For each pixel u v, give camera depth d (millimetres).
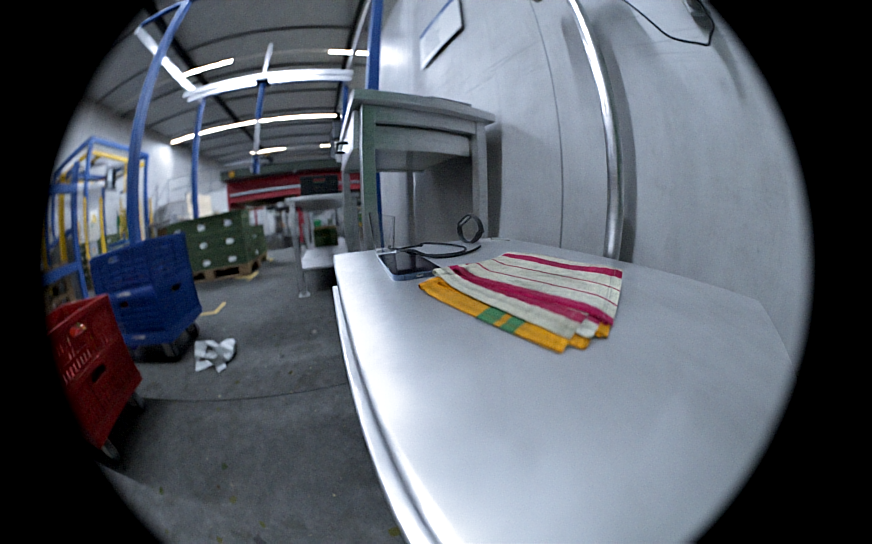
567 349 113
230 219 1955
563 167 524
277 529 172
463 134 714
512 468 52
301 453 405
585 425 61
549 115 511
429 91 1091
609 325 125
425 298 204
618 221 325
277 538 149
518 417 74
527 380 94
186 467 195
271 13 2050
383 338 140
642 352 92
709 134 145
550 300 157
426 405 85
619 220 324
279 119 8117
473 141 713
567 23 311
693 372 58
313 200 1496
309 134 11007
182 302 767
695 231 237
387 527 245
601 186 435
